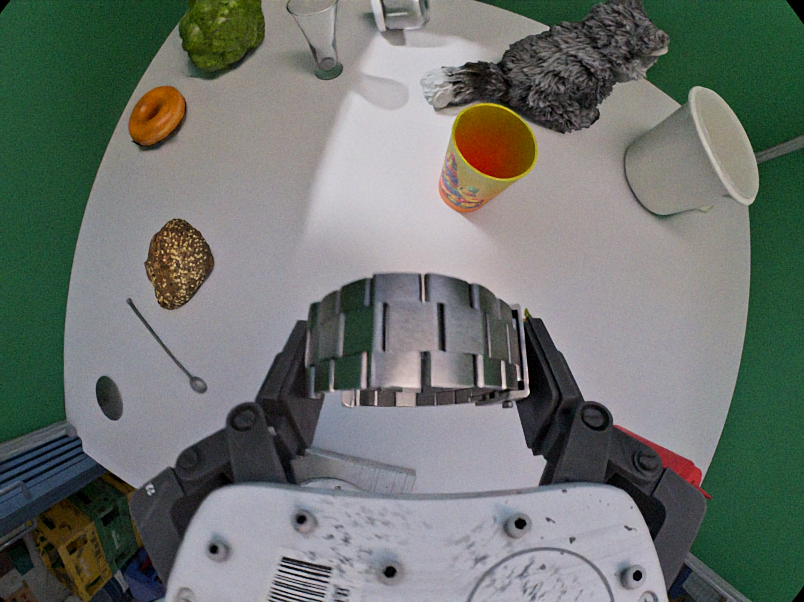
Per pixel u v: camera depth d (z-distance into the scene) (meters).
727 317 0.386
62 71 0.175
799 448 0.177
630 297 0.375
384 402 0.162
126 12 0.219
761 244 0.357
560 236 0.370
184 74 0.347
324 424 0.360
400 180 0.362
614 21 0.198
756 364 0.343
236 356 0.355
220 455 0.071
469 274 0.365
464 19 0.364
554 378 0.082
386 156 0.361
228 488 0.053
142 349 0.349
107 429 0.346
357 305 0.078
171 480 0.064
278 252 0.357
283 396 0.083
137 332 0.349
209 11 0.229
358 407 0.361
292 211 0.357
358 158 0.360
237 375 0.356
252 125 0.354
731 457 0.339
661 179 0.299
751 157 0.202
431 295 0.073
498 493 0.054
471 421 0.366
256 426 0.075
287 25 0.354
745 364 0.374
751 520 0.217
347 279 0.360
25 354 0.248
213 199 0.353
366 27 0.358
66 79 0.191
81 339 0.343
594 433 0.067
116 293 0.347
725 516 0.285
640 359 0.376
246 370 0.356
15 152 0.159
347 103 0.359
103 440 0.345
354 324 0.076
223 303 0.354
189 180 0.351
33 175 0.208
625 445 0.067
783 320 0.287
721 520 0.290
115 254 0.346
